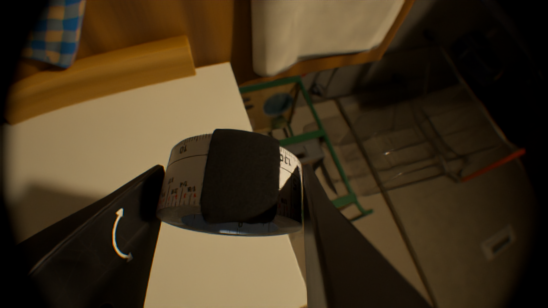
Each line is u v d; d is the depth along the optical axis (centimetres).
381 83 207.1
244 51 28.1
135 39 21.9
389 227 165.1
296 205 8.9
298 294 18.8
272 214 7.6
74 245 5.8
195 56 26.4
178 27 22.5
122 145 22.4
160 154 22.5
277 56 26.8
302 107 199.5
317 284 5.2
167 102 24.9
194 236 19.8
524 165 338.1
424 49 179.5
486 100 348.6
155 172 9.5
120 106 24.1
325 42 30.0
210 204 7.0
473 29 173.0
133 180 8.7
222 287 18.5
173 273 18.5
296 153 124.7
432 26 156.2
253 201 7.2
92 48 20.8
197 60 27.0
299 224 9.1
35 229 18.2
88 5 17.2
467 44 171.9
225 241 19.9
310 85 175.5
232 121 24.7
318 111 199.5
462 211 167.5
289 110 167.4
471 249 156.0
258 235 11.8
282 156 8.9
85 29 18.9
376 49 35.8
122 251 7.6
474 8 149.2
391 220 167.3
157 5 19.8
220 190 7.2
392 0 26.7
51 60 18.7
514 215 170.5
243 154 7.7
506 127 323.3
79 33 18.1
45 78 19.8
